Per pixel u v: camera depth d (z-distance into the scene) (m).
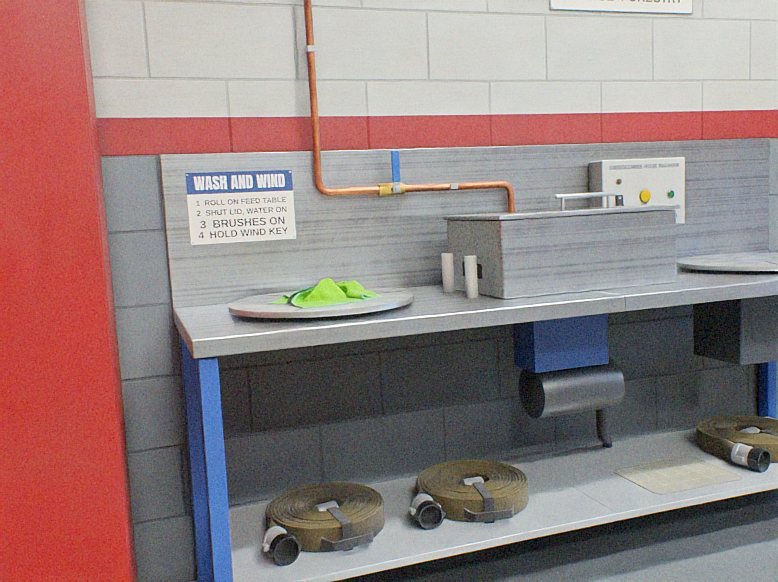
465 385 2.427
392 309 1.842
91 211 1.382
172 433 2.137
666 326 2.666
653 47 2.549
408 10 2.258
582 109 2.481
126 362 2.080
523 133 2.418
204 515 2.127
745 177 2.707
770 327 2.300
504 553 2.271
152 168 2.059
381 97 2.253
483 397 2.453
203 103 2.088
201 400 1.571
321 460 2.289
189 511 2.172
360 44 2.218
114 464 1.434
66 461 1.406
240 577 1.746
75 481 1.414
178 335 2.119
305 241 2.202
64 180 1.364
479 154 2.361
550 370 2.108
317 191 2.201
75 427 1.406
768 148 2.728
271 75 2.142
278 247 2.178
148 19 2.024
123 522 1.449
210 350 1.557
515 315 1.784
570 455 2.448
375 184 2.258
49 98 1.345
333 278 2.240
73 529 1.420
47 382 1.383
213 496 1.596
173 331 2.114
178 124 2.071
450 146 2.339
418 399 2.377
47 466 1.396
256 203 2.145
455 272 2.176
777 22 2.706
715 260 2.400
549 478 2.258
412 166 2.291
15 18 1.318
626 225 2.018
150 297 2.086
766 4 2.684
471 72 2.341
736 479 2.181
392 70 2.257
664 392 2.687
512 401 2.489
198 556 2.131
